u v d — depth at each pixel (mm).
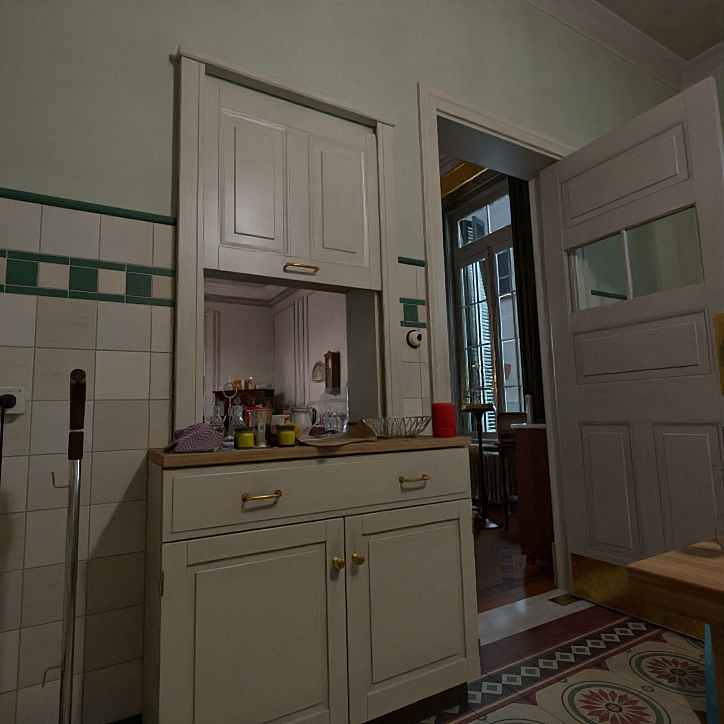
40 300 1354
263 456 1279
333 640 1332
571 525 2518
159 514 1183
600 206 2437
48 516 1306
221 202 1631
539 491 2972
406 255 2045
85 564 1336
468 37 2405
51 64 1444
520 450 3117
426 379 2013
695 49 3231
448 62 2311
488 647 1991
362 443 1437
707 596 425
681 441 2067
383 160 1981
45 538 1297
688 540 2031
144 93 1572
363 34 2066
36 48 1429
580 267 2623
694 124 2061
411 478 1520
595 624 2176
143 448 1443
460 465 1626
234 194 1661
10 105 1378
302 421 2101
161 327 1508
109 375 1420
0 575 1240
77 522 1091
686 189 2081
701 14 2944
